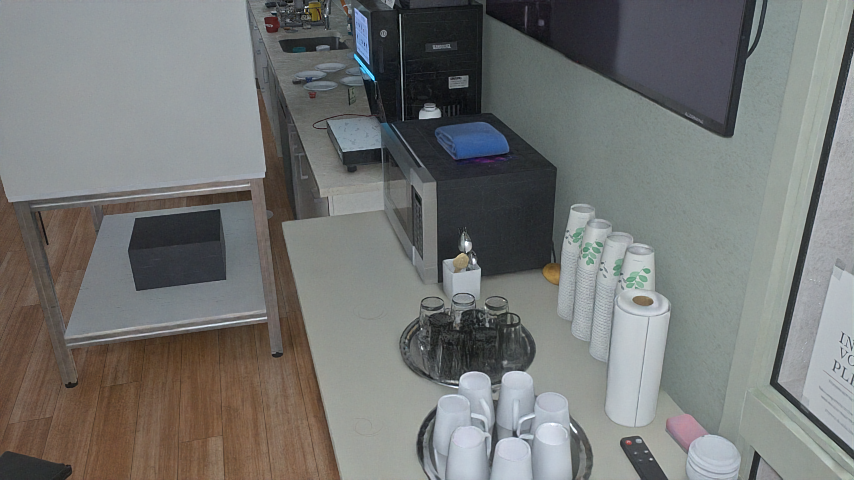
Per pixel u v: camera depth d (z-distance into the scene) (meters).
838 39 1.164
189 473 2.602
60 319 2.921
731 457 1.452
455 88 2.655
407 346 1.908
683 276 1.648
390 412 1.690
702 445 1.485
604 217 1.973
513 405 1.590
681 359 1.700
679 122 1.588
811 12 1.182
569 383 1.774
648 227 1.765
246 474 2.593
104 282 3.316
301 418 2.850
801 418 1.360
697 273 1.595
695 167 1.553
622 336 1.554
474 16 2.564
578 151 2.072
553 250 2.294
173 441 2.748
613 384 1.619
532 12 2.000
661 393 1.736
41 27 2.453
